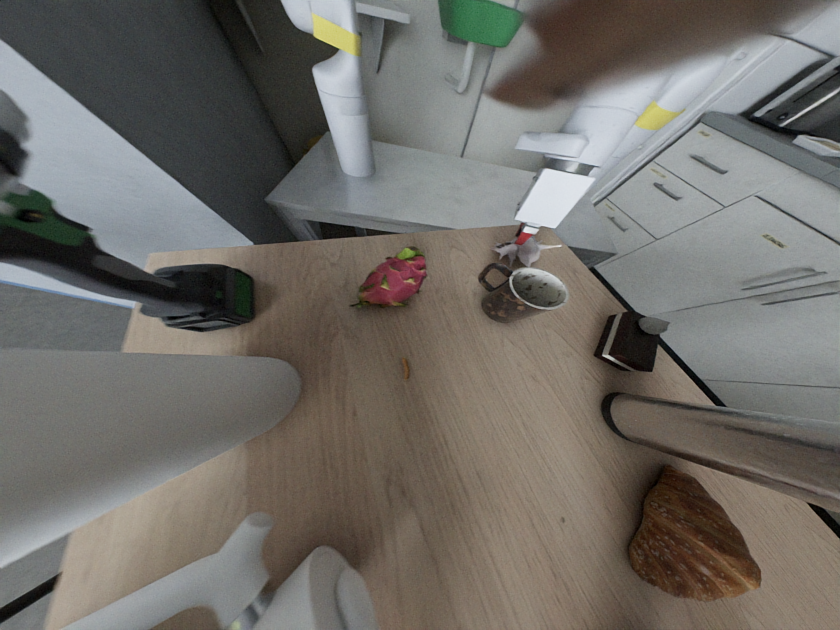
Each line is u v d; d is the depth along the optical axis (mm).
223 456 187
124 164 242
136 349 218
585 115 200
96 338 791
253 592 122
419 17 759
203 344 230
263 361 197
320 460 196
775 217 703
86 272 132
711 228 837
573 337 317
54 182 242
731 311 855
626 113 190
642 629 175
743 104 789
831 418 722
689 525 186
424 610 161
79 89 194
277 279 286
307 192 458
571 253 424
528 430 240
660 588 178
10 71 166
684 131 848
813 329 702
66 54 193
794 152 632
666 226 956
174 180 271
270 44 734
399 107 1012
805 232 664
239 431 143
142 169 251
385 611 158
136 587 146
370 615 127
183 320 194
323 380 232
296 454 196
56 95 183
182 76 363
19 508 59
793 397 781
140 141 239
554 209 263
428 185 550
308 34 734
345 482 191
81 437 70
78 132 208
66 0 209
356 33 303
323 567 142
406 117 1061
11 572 514
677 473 228
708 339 943
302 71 816
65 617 136
